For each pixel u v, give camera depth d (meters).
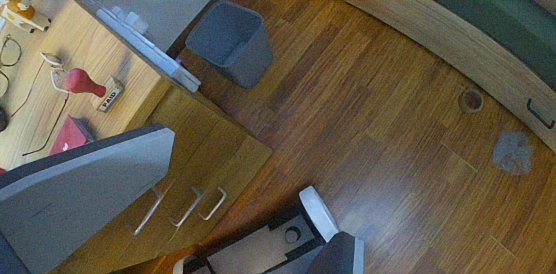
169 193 0.501
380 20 1.006
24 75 0.368
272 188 0.981
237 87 1.091
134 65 0.291
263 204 0.977
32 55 0.373
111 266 0.469
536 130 0.726
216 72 1.128
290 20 1.097
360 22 1.024
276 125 1.023
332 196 0.927
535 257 0.680
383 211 0.876
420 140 0.889
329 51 1.030
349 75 0.994
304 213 0.802
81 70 0.231
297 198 0.954
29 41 0.389
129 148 0.066
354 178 0.921
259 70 1.018
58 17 0.371
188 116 0.401
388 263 0.835
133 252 0.519
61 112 0.303
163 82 0.285
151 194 0.447
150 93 0.279
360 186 0.911
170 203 0.531
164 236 0.610
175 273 0.818
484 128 0.833
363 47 1.001
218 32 0.985
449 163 0.848
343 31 1.033
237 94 1.085
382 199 0.884
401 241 0.840
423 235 0.824
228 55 1.119
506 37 0.562
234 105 1.078
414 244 0.826
